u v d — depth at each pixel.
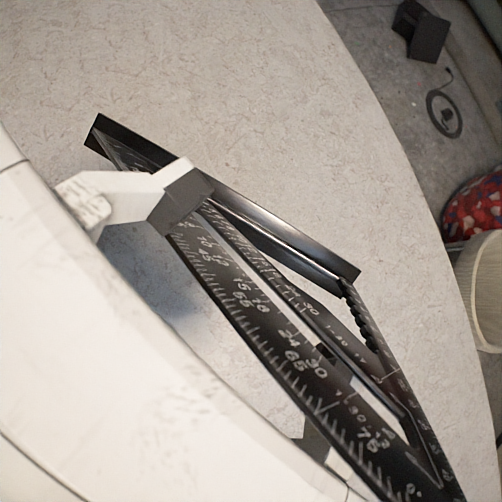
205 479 0.059
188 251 0.104
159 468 0.056
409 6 1.738
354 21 1.643
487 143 1.872
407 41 1.753
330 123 0.436
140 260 0.354
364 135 0.450
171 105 0.378
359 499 0.078
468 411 0.472
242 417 0.070
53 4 0.342
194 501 0.056
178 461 0.058
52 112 0.337
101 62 0.358
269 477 0.067
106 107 0.356
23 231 0.058
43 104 0.335
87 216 0.075
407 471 0.061
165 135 0.373
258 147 0.403
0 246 0.054
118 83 0.362
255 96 0.409
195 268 0.098
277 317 0.098
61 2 0.346
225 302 0.089
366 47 1.640
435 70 1.795
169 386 0.064
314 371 0.082
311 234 0.412
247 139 0.400
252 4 0.423
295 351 0.086
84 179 0.078
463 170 1.758
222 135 0.392
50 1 0.341
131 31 0.371
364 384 0.095
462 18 1.832
